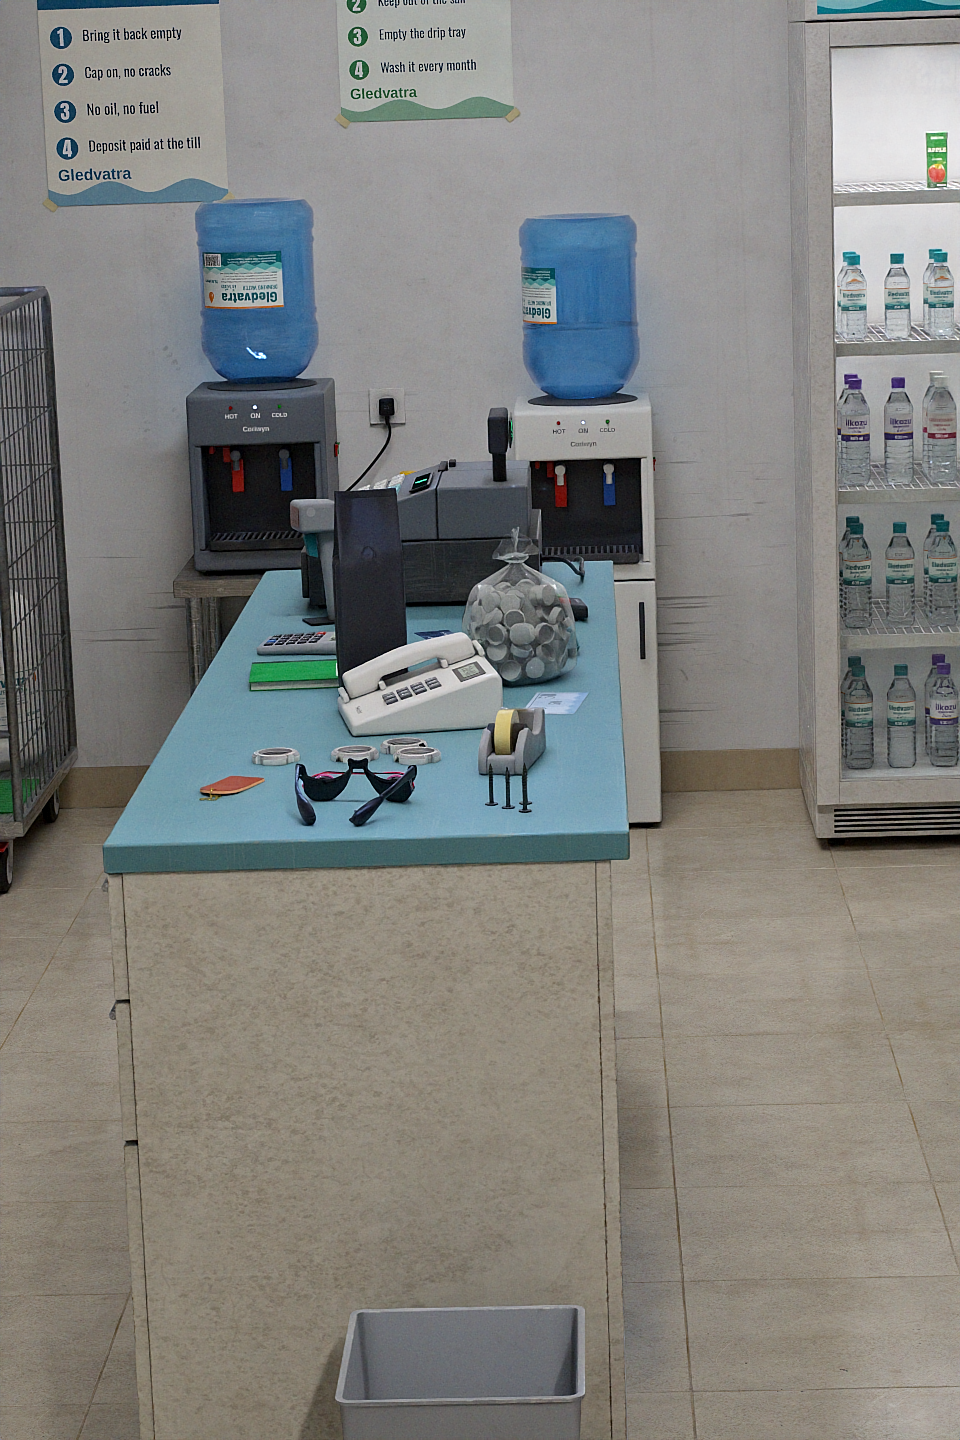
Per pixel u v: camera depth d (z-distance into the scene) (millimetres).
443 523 5297
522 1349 3818
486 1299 3898
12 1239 5130
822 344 7119
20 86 7722
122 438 7878
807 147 7038
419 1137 3861
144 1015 3842
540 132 7708
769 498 7861
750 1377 4504
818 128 7029
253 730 4400
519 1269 3890
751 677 7948
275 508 7595
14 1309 4842
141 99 7717
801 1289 4813
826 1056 5901
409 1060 3843
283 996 3832
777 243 7742
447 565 5300
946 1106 5605
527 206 7742
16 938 6885
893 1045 5951
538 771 4093
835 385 7139
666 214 7737
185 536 7920
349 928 3814
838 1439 4296
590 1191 3868
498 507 5289
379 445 7864
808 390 7213
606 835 3773
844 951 6570
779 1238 5019
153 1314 3914
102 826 7859
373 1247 3890
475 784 4033
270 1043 3844
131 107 7721
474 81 7687
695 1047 5981
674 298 7775
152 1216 3890
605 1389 3916
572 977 3818
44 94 7721
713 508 7870
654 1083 5783
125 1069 3859
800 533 7636
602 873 3792
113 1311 4821
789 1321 4695
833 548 7206
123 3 7675
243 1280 3902
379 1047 3841
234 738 4353
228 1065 3851
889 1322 4678
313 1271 3898
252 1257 3896
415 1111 3855
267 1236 3891
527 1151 3861
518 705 4504
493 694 4347
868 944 6614
